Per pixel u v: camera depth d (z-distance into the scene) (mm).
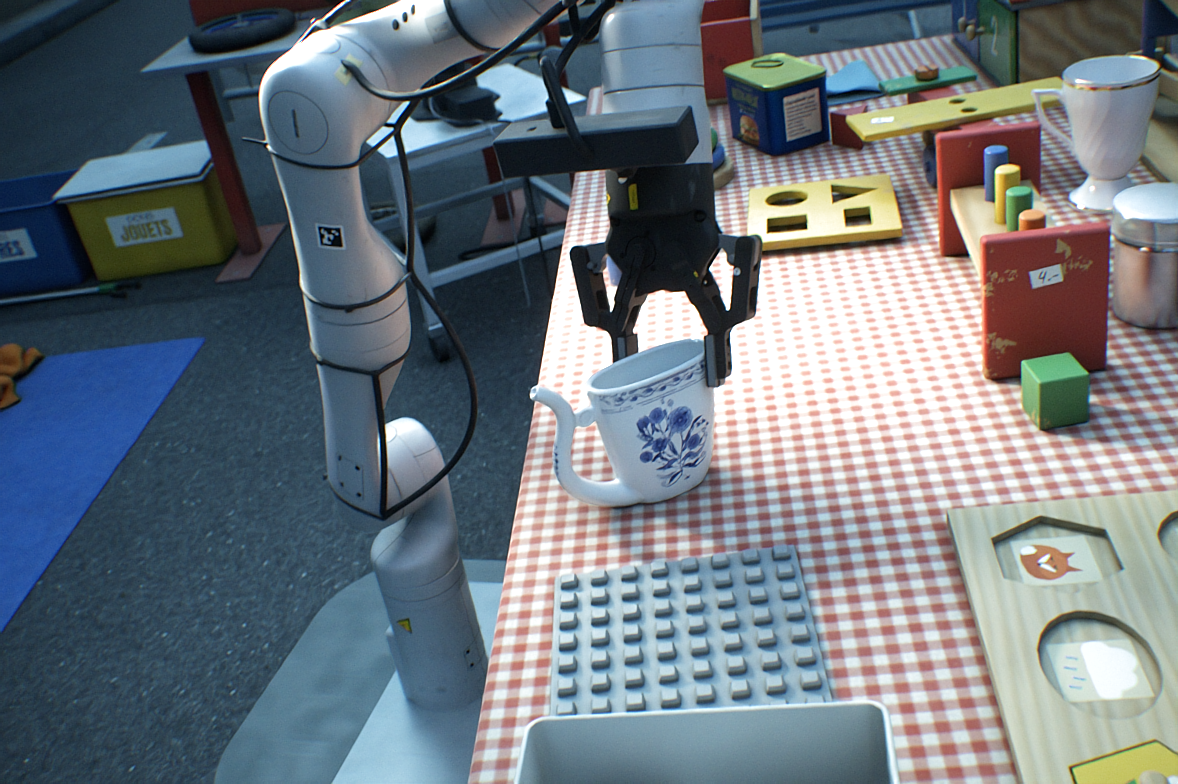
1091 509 788
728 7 1774
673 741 630
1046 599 723
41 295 3587
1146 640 682
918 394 964
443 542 1291
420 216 3156
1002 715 660
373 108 998
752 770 634
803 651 722
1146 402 904
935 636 728
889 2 2573
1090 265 909
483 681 1384
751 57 1665
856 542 817
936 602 753
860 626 746
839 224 1237
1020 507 802
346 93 969
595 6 5388
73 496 2554
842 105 1613
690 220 852
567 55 861
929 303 1094
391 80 1017
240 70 5893
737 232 1303
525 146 771
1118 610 705
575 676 743
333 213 1029
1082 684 669
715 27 1651
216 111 3456
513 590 832
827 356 1041
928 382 978
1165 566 731
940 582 769
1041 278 917
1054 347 943
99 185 3527
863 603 764
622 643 762
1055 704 652
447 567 1303
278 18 3236
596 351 1118
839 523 838
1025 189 989
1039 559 763
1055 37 1484
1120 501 790
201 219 3558
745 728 620
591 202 1452
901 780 640
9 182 3838
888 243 1218
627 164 753
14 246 3616
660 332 1130
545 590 826
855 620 751
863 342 1051
